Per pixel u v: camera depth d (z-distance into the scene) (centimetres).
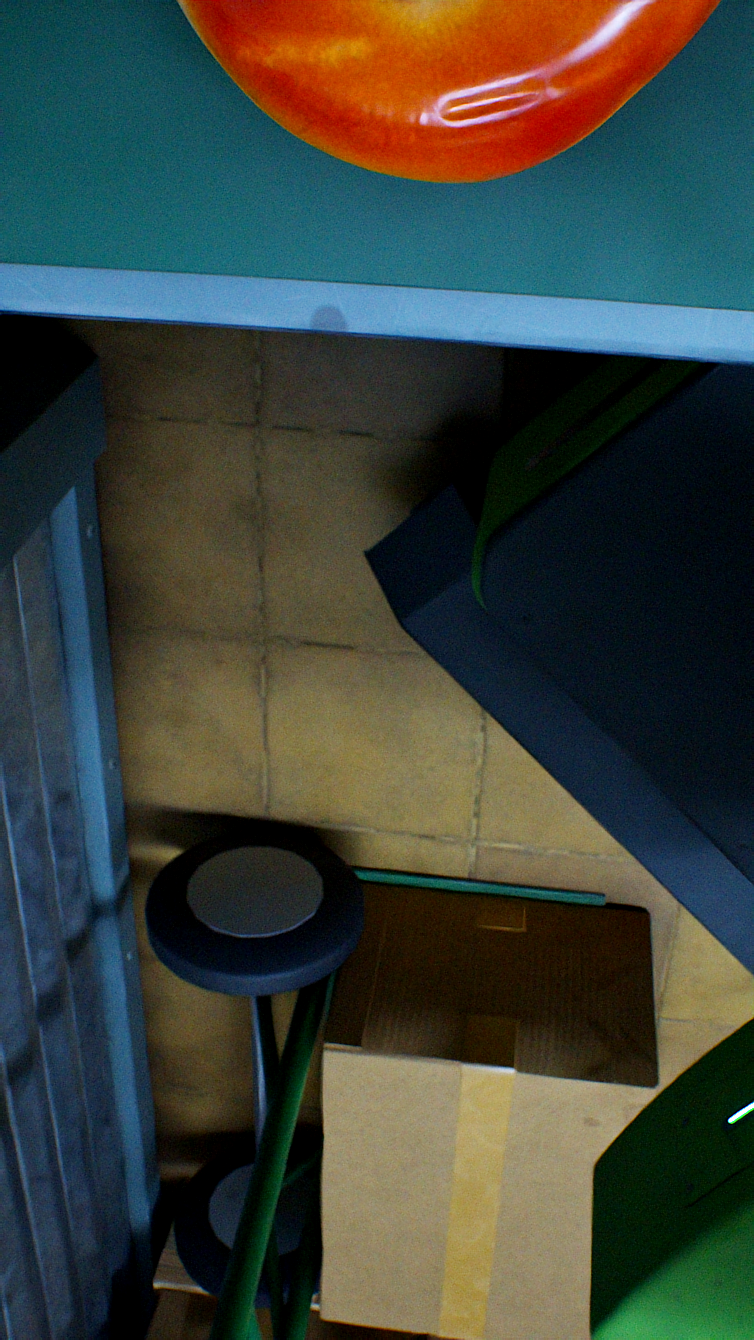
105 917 132.3
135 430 112.1
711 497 82.4
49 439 100.0
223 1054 148.9
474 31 22.0
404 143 23.3
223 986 115.4
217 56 23.5
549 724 102.8
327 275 28.4
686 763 92.4
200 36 23.6
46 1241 126.2
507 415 106.8
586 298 27.9
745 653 87.5
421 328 29.0
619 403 84.9
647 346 28.4
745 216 26.6
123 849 132.2
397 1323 132.2
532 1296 127.1
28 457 96.3
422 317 28.8
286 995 142.8
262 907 120.2
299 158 27.3
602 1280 59.7
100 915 132.3
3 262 29.3
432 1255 125.9
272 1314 131.7
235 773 128.8
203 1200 146.5
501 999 118.8
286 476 112.3
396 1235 125.1
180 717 126.4
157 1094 154.0
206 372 108.6
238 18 22.5
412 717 122.6
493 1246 124.0
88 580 114.4
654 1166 60.3
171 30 26.3
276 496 113.3
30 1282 120.6
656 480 82.4
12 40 26.9
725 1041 60.9
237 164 27.5
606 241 27.2
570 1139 115.2
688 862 107.5
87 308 29.8
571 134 23.4
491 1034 115.2
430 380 106.2
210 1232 143.1
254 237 28.2
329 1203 123.9
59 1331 133.1
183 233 28.4
